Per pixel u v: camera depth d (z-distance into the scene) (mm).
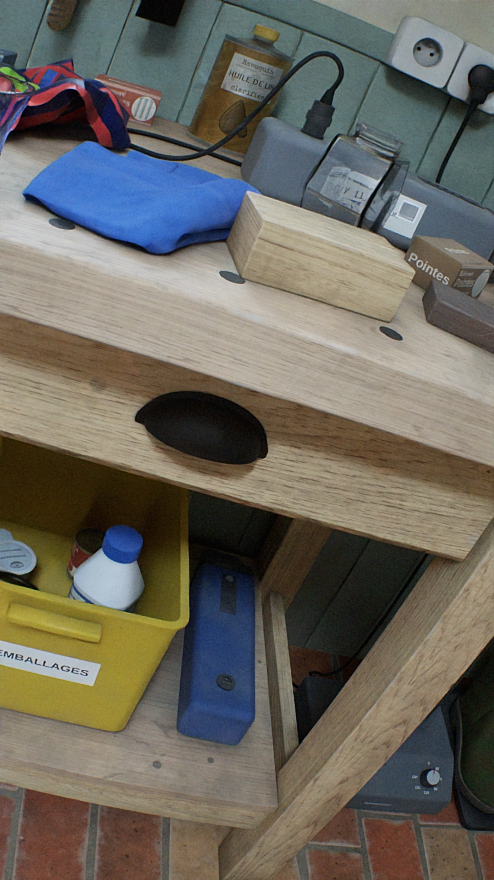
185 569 851
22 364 522
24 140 610
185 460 577
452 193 767
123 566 830
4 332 507
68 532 1138
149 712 946
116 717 872
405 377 483
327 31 872
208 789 878
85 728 885
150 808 894
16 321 503
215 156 809
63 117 645
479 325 577
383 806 1212
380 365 477
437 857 1175
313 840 1131
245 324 456
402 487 604
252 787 904
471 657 717
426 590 723
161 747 906
